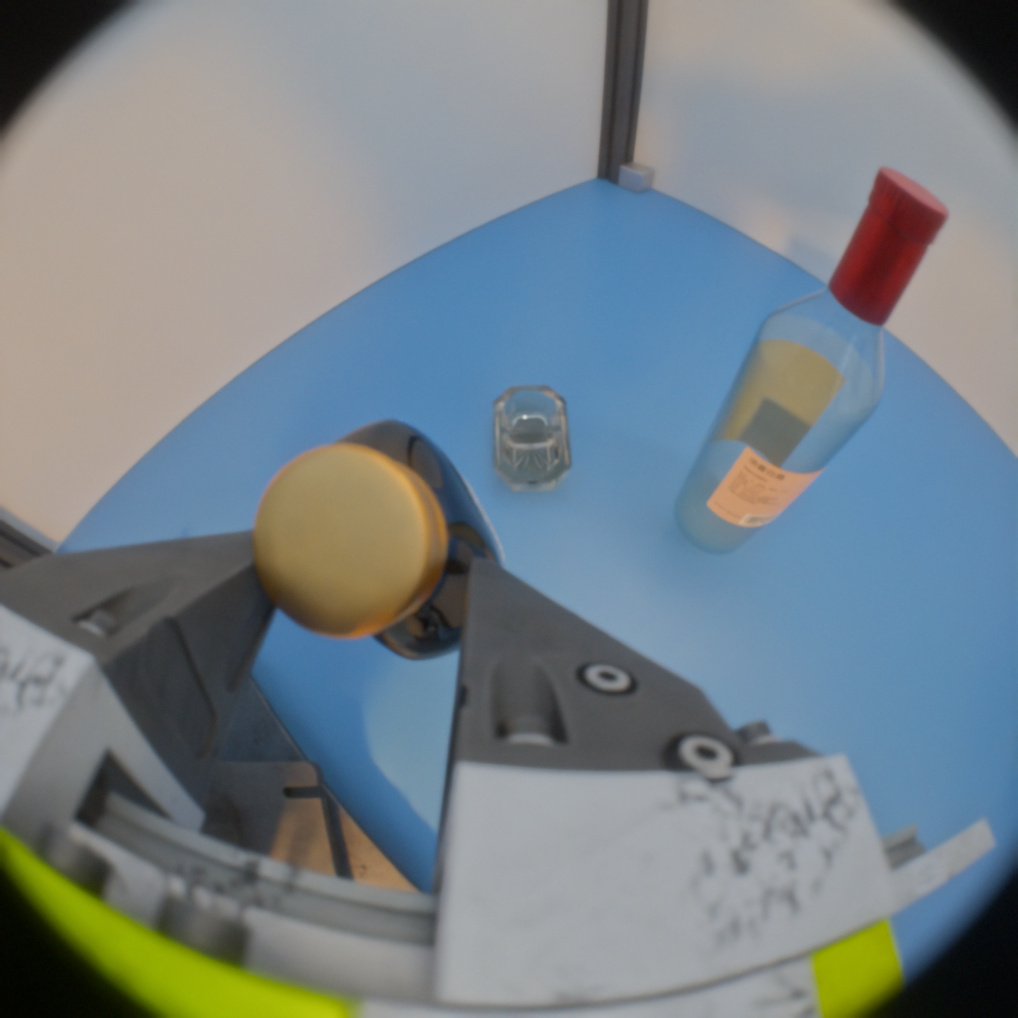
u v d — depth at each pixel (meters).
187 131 0.220
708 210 0.540
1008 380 0.317
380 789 0.256
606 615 0.306
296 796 0.230
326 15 0.212
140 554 0.059
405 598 0.068
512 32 0.326
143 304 0.296
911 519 0.324
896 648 0.274
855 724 0.253
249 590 0.070
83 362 0.277
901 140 0.261
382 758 0.266
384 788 0.256
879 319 0.137
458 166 0.437
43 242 0.184
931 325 0.380
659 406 0.385
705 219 0.539
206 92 0.205
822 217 0.415
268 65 0.222
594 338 0.424
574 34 0.364
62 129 0.136
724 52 0.333
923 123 0.224
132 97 0.163
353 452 0.070
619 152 0.532
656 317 0.438
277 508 0.069
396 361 0.420
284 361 0.431
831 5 0.190
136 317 0.298
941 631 0.274
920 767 0.225
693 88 0.404
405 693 0.286
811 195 0.405
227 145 0.255
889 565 0.307
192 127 0.220
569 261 0.485
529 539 0.334
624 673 0.057
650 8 0.336
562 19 0.338
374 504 0.069
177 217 0.269
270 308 0.406
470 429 0.380
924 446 0.360
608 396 0.391
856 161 0.326
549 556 0.328
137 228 0.246
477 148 0.433
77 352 0.267
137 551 0.060
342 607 0.068
